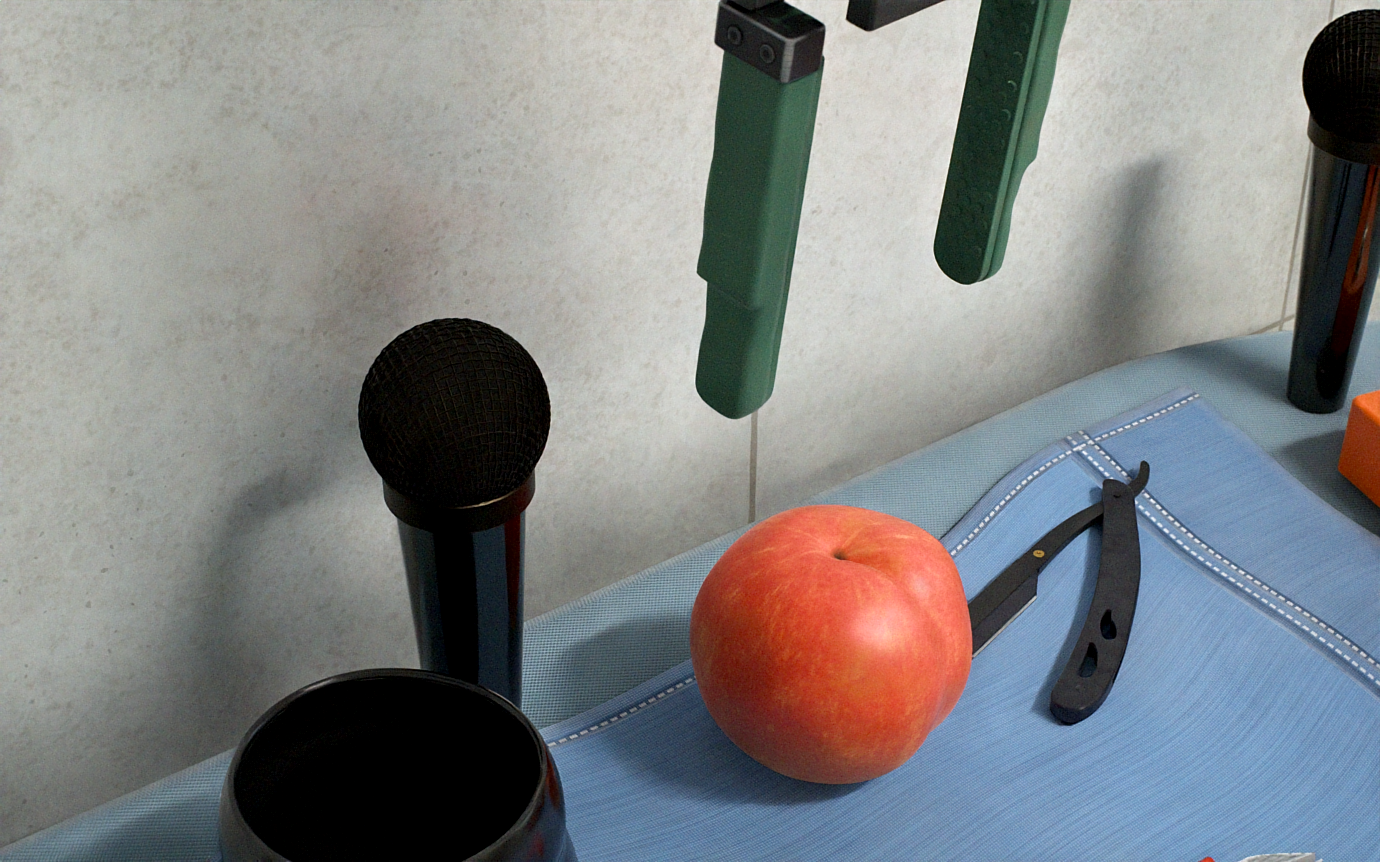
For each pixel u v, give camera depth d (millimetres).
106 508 638
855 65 735
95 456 627
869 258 784
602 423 744
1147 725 686
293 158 620
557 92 666
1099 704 688
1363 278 796
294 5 596
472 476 565
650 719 689
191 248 614
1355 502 787
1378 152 760
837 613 619
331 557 700
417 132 642
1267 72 875
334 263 646
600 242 705
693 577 753
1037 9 531
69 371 608
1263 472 797
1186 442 813
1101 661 700
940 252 589
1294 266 953
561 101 668
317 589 703
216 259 621
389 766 599
